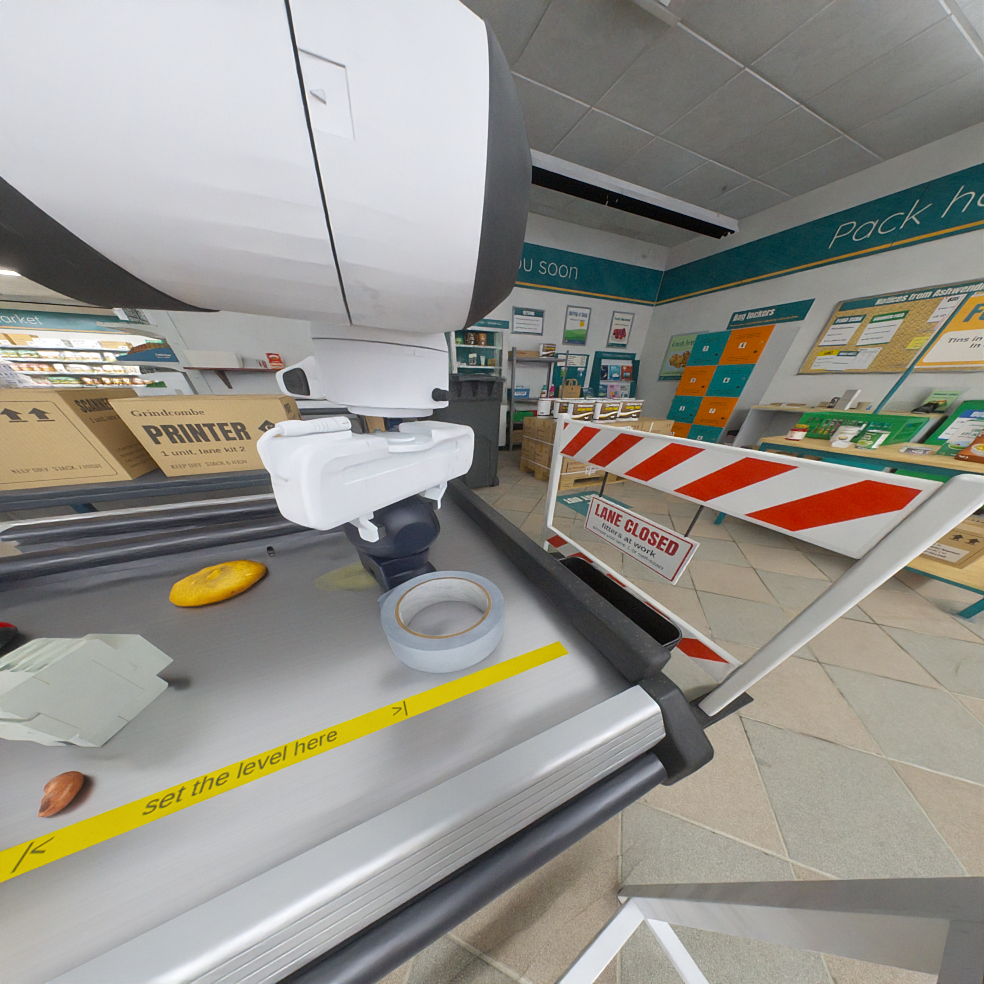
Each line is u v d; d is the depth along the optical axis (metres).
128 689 0.205
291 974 0.136
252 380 3.008
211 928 0.119
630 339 4.447
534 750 0.178
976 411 2.124
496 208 0.090
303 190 0.077
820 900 0.216
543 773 0.169
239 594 0.331
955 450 1.280
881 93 1.814
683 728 0.203
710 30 1.498
